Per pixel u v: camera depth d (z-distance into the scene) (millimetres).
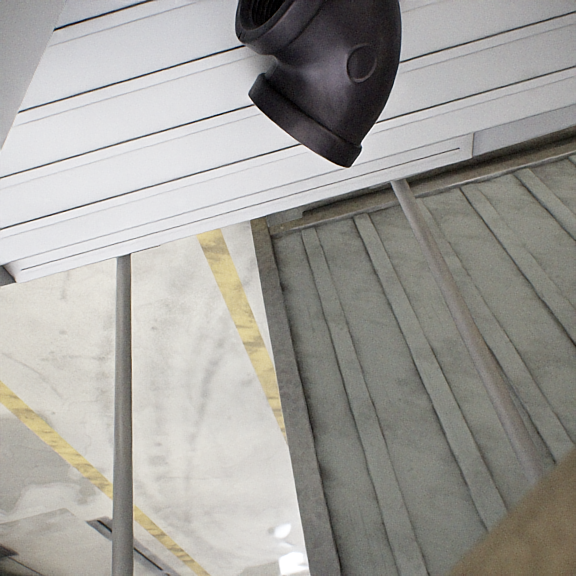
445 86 275
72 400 2019
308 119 212
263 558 3569
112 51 238
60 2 142
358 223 1377
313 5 180
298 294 1249
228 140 278
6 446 2170
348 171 590
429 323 1098
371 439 935
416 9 246
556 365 963
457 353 1030
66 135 263
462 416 929
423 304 1139
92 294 1652
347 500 875
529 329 1032
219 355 1962
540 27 259
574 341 986
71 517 2710
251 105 265
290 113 213
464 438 898
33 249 308
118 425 848
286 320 1170
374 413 972
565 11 257
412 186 1512
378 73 209
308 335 1151
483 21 254
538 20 258
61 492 2511
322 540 819
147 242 617
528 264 1142
